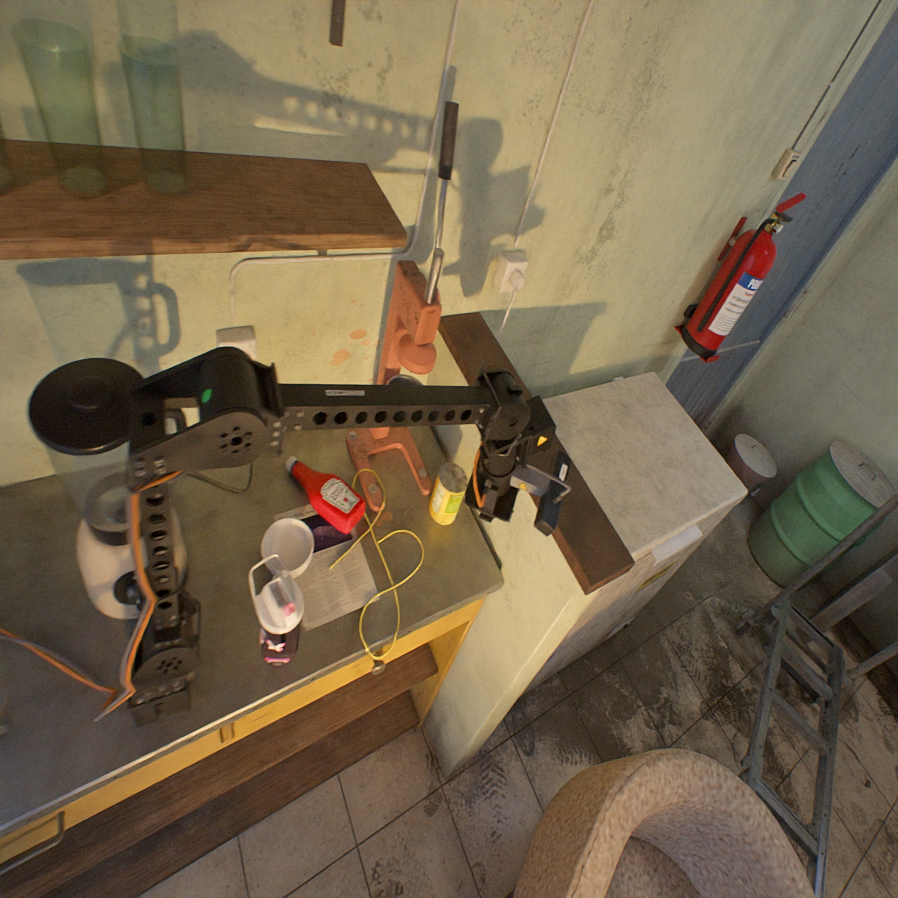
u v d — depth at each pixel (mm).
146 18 658
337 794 1621
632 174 1324
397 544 1144
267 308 1016
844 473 2427
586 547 990
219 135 784
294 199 785
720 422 3176
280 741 1290
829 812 1788
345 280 1070
